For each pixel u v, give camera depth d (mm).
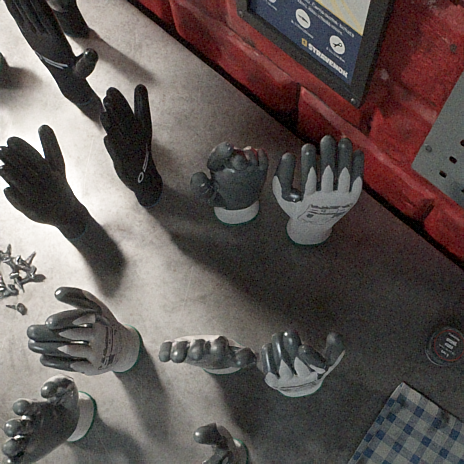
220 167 709
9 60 920
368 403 815
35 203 708
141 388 818
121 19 935
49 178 727
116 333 728
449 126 595
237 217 840
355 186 693
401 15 553
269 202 874
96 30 931
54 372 822
